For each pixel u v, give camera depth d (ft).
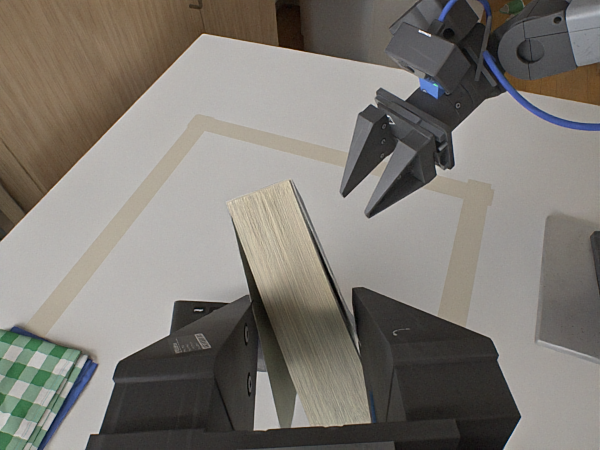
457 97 1.489
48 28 2.473
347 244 2.114
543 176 2.317
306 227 0.576
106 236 2.216
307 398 0.581
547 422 1.593
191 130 2.683
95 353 1.840
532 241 2.072
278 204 0.578
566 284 1.883
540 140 2.482
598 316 1.788
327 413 0.580
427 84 1.471
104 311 1.959
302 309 0.579
